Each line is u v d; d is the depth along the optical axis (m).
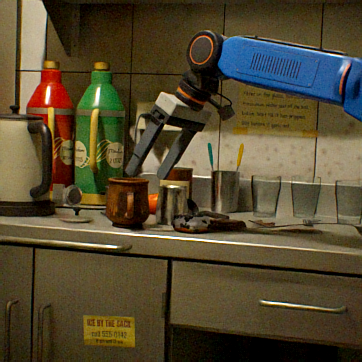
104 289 1.720
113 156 2.170
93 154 2.103
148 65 2.268
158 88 2.264
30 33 2.367
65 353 1.755
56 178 2.205
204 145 2.235
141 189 1.760
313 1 2.091
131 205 1.713
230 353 2.195
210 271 1.651
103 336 1.727
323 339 1.592
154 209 2.006
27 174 1.895
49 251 1.753
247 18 2.180
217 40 1.633
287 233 1.782
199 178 2.228
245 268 1.629
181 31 2.235
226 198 2.115
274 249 1.602
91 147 2.103
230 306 1.643
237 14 2.187
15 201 1.885
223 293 1.645
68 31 2.306
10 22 2.297
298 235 1.757
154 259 1.684
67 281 1.744
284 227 1.880
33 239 1.699
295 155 2.164
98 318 1.728
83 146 2.165
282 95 2.163
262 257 1.610
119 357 1.719
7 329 1.749
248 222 1.945
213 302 1.652
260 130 2.185
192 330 1.852
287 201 2.161
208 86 1.677
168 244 1.665
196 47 1.658
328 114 2.132
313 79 1.488
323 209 2.135
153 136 1.678
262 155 2.189
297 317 1.604
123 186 1.749
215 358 2.053
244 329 1.637
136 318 1.703
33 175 1.903
